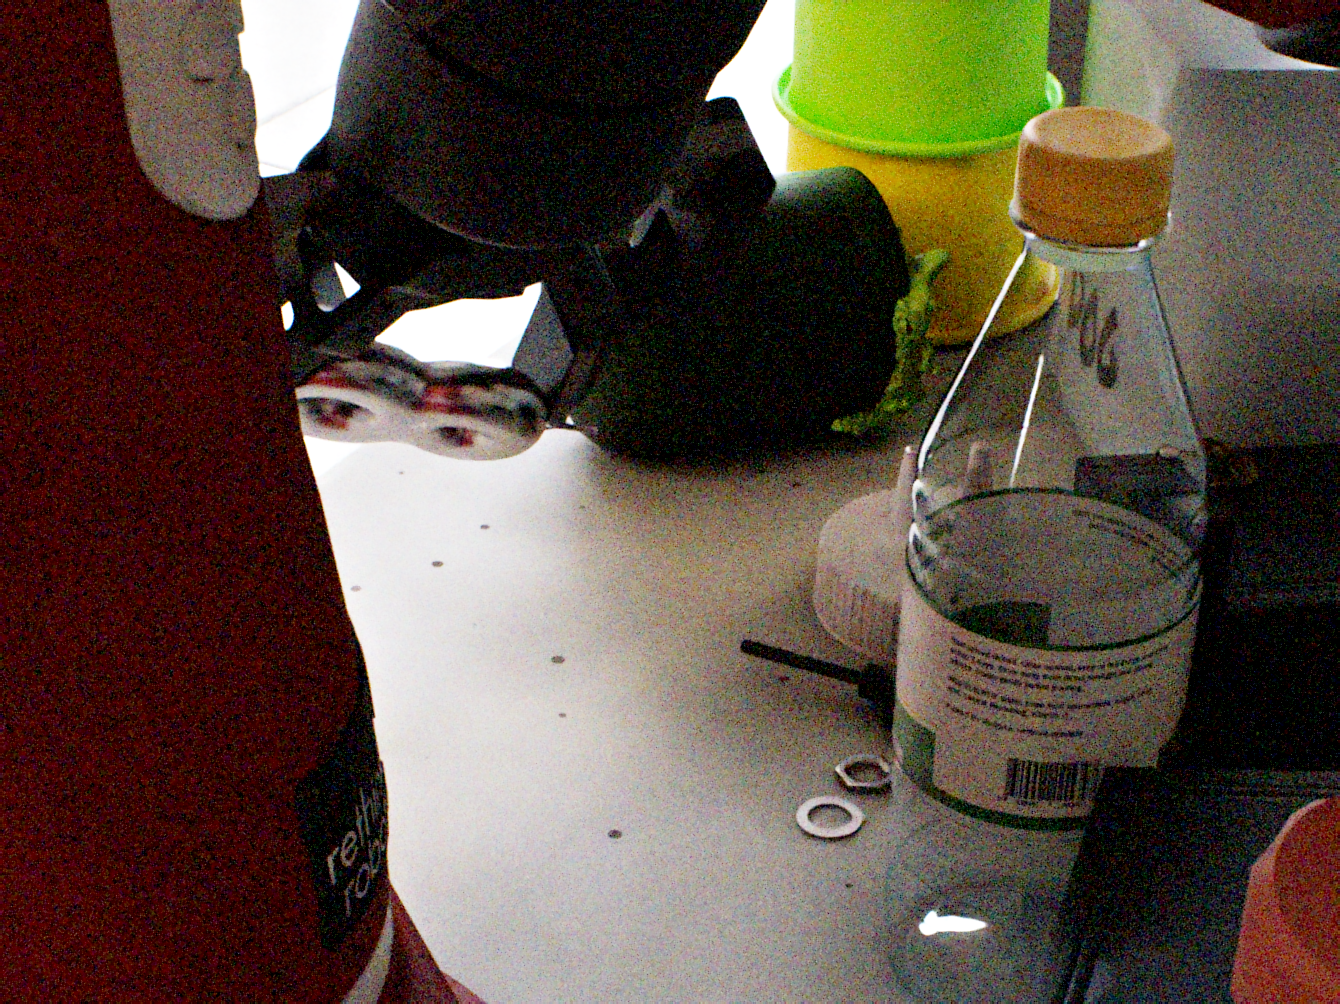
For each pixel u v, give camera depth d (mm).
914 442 877
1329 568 679
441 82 537
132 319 420
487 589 797
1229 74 757
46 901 449
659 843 706
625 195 571
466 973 661
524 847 702
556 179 555
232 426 445
